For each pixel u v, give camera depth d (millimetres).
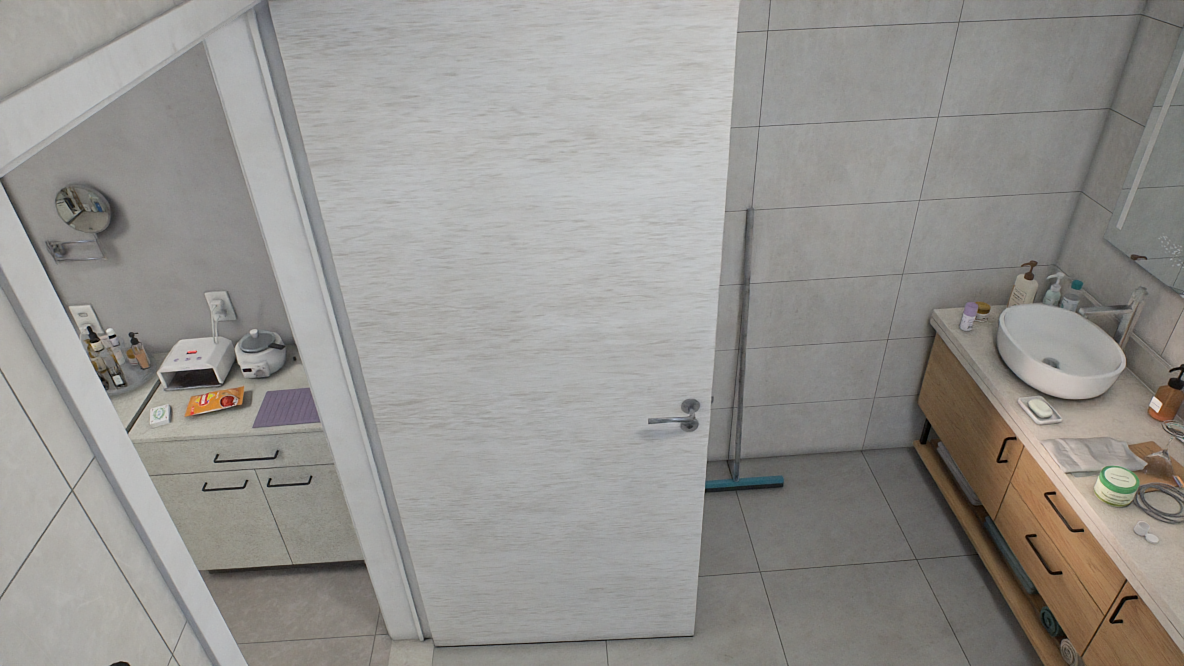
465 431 2048
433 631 2560
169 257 2608
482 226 1701
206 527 2682
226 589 2847
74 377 786
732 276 2783
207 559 2778
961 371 2665
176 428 2464
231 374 2699
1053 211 2704
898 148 2534
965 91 2434
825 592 2737
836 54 2345
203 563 2789
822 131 2485
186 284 2672
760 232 2686
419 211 1676
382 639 2649
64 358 772
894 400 3175
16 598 696
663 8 1446
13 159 715
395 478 2143
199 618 1011
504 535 2290
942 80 2409
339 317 1877
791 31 2298
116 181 2442
